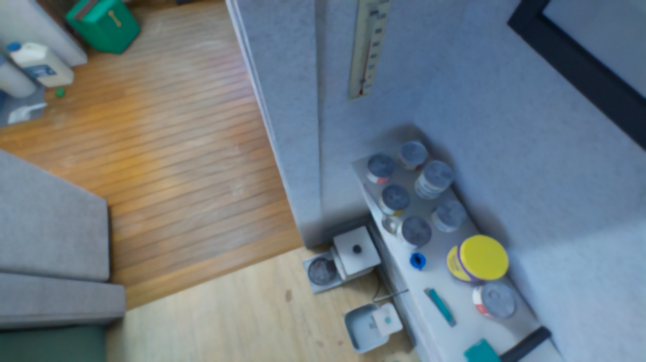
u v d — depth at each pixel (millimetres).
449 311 538
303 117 521
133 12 2505
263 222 1610
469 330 523
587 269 405
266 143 1854
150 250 1548
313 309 1402
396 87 575
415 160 650
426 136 688
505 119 451
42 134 1918
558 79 358
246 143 1856
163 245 1559
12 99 2053
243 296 1434
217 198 1682
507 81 426
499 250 503
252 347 1332
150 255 1535
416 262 580
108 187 1726
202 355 1321
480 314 535
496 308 508
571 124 360
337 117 594
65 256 1237
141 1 2501
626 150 316
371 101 587
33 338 1043
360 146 747
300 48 385
